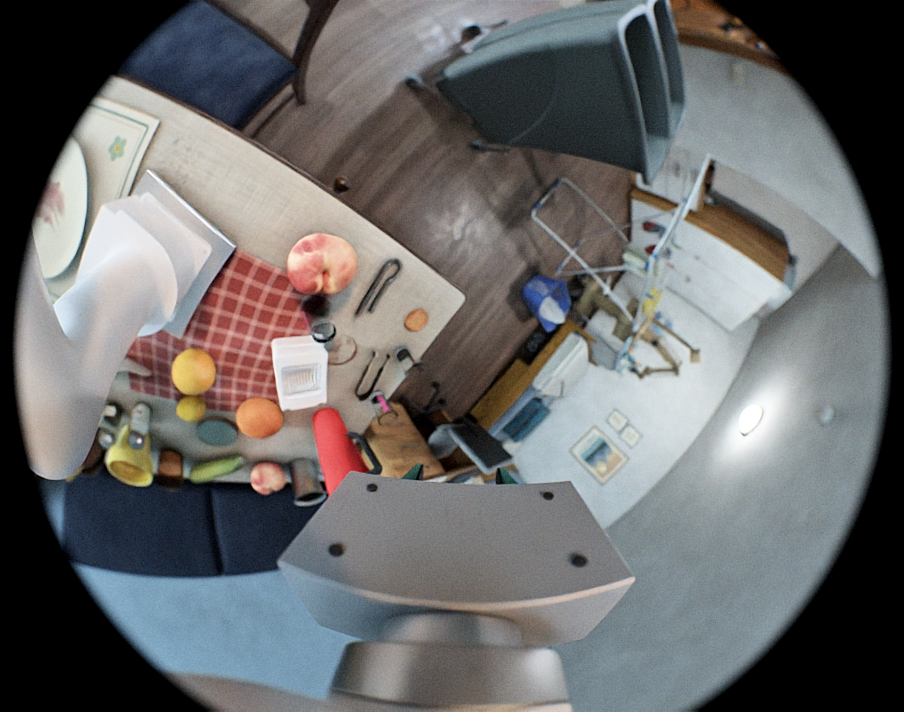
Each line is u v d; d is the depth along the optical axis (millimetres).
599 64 210
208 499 615
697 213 1471
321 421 459
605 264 2684
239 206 192
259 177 187
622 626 615
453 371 2095
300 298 324
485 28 420
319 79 424
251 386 345
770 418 791
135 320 84
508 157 1080
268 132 469
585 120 409
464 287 1553
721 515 744
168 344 204
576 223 1804
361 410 569
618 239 2507
